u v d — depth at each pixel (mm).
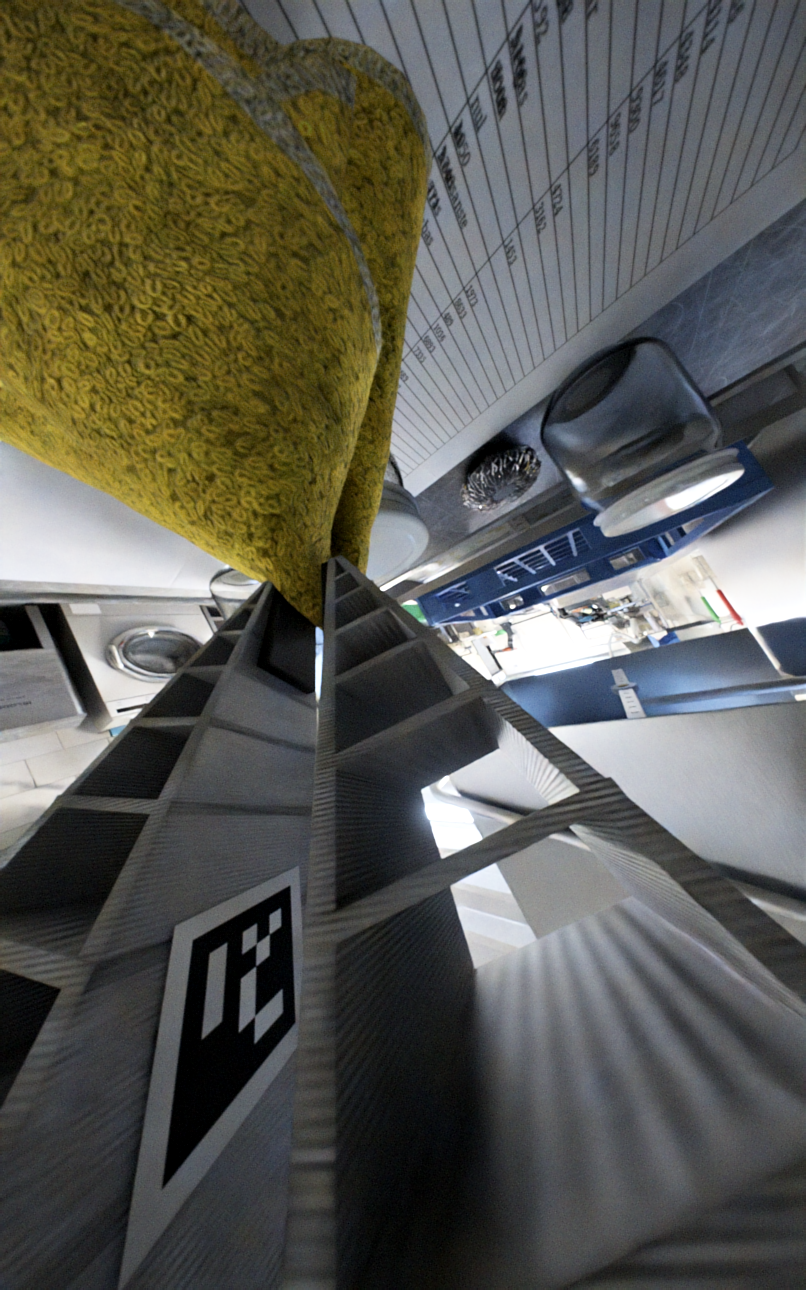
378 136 53
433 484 258
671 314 167
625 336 171
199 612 1865
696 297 161
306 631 56
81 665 1448
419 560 436
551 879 511
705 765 359
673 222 124
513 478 240
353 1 66
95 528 190
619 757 409
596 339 167
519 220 109
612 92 88
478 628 5307
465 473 256
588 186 106
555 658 6955
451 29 72
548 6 73
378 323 51
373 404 66
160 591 294
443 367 156
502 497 270
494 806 541
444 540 390
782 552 480
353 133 52
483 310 135
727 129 103
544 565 685
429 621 602
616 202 113
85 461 66
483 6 71
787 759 319
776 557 500
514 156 94
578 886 487
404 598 602
